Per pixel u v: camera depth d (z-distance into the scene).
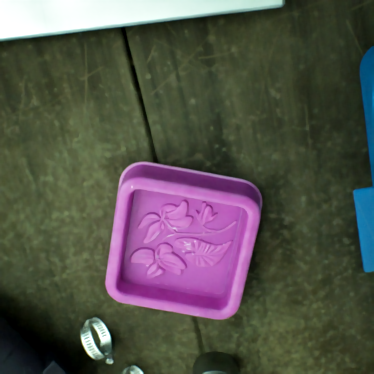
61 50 0.324
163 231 0.350
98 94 0.332
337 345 0.384
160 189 0.326
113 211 0.357
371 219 0.280
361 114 0.329
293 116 0.331
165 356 0.393
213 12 0.299
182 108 0.333
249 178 0.346
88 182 0.351
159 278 0.362
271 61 0.321
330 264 0.363
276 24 0.314
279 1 0.295
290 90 0.326
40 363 0.370
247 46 0.319
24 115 0.339
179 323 0.383
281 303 0.375
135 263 0.359
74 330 0.389
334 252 0.360
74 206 0.357
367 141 0.335
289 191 0.347
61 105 0.335
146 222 0.347
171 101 0.332
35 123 0.340
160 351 0.392
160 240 0.352
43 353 0.392
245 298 0.374
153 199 0.343
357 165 0.340
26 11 0.303
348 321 0.377
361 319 0.376
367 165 0.340
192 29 0.317
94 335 0.390
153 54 0.323
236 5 0.297
